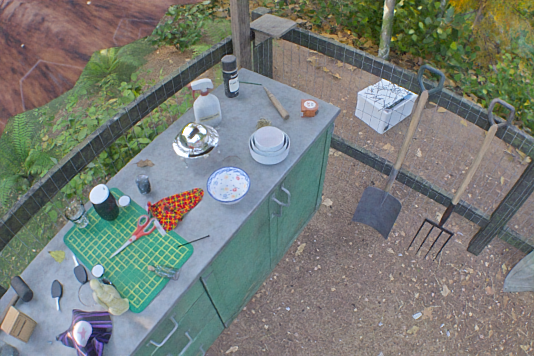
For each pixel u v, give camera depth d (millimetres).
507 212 1689
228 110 1543
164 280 1079
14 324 842
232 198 1259
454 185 2401
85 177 1655
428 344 1749
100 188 1116
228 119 1509
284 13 3967
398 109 2573
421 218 2238
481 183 2416
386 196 1987
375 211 2122
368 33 3583
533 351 1645
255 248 1533
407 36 3343
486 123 1450
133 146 1916
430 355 1710
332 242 2138
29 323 914
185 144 1276
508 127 1379
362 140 2636
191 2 271
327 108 1557
